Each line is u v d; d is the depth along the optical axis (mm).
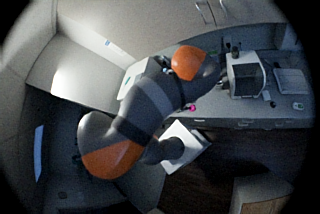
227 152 1057
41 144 1012
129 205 1880
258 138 767
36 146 768
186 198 1157
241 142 950
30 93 478
